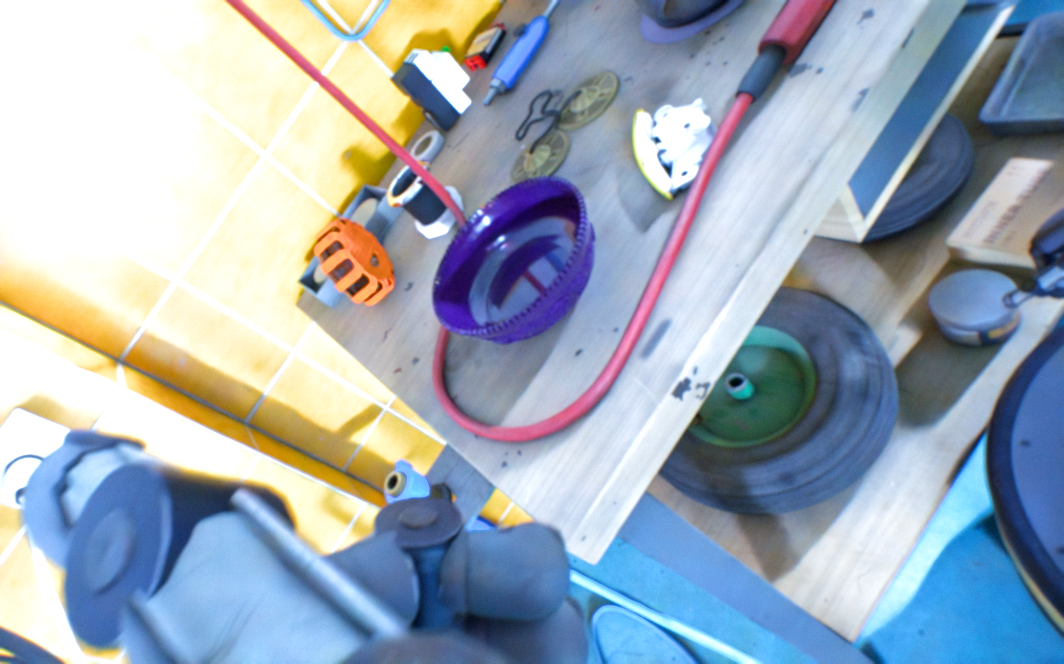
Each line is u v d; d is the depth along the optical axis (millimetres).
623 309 411
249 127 765
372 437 994
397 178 644
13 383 632
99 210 711
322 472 904
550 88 639
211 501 57
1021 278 800
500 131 669
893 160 462
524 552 83
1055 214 563
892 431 815
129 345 772
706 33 500
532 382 436
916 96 451
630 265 427
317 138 810
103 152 696
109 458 71
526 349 458
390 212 740
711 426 945
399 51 829
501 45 790
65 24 652
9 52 636
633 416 362
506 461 415
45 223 689
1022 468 661
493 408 451
